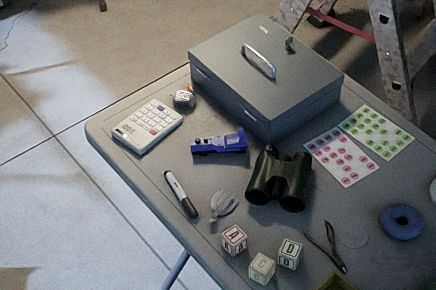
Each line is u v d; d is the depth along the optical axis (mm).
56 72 2855
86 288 2200
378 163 1556
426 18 3047
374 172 1540
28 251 2293
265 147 1538
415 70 2409
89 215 2384
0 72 2859
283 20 2539
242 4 3129
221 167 1555
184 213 1475
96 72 2851
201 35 2994
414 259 1393
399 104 2423
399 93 2392
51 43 2973
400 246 1414
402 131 1616
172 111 1653
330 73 1615
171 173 1526
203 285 2201
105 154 1593
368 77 2809
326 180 1527
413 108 2420
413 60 2440
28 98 2759
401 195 1498
